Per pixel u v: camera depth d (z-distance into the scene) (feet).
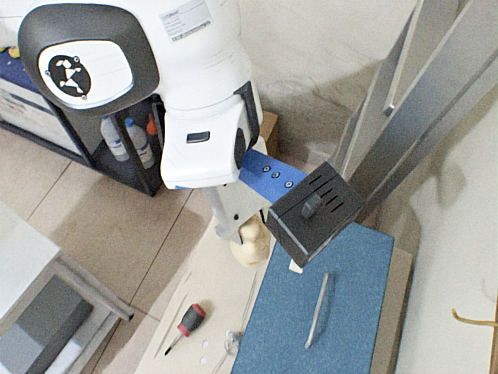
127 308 4.430
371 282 1.970
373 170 2.344
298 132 5.263
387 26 3.494
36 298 3.991
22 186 5.624
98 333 4.160
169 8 0.851
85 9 0.854
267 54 4.411
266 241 1.591
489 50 1.473
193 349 2.146
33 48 0.880
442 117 1.840
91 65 0.891
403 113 1.898
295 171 1.032
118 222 5.303
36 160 5.843
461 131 2.419
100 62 0.887
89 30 0.848
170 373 2.090
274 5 3.860
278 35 4.129
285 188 0.990
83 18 0.851
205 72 0.963
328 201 0.955
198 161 0.969
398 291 2.274
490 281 1.342
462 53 1.529
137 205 5.424
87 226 5.285
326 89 4.421
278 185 1.008
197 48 0.911
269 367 1.789
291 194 0.958
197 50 0.914
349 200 0.960
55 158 5.853
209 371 2.090
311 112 4.835
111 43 0.863
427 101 1.780
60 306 3.945
